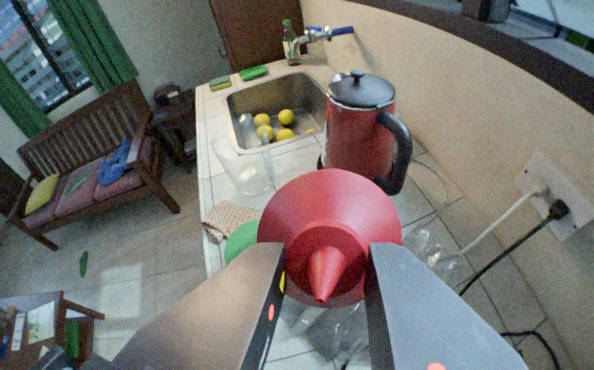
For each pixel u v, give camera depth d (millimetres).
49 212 1489
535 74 171
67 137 1793
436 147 456
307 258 95
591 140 117
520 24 209
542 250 209
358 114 335
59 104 1558
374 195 105
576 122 132
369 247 86
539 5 148
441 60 344
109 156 1724
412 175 464
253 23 922
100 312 1248
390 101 312
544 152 184
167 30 1419
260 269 83
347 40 670
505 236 292
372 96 324
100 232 1800
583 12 90
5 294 1567
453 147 398
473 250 319
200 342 53
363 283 94
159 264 1465
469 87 303
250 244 311
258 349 59
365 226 98
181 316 63
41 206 1515
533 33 181
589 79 101
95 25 1166
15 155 1724
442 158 445
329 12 689
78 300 1391
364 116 333
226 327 58
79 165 1832
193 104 1793
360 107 326
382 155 384
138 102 1630
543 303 200
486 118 289
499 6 205
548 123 174
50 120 1553
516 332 202
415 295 56
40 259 1773
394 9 401
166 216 1731
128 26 1321
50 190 1564
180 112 1528
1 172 1796
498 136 273
